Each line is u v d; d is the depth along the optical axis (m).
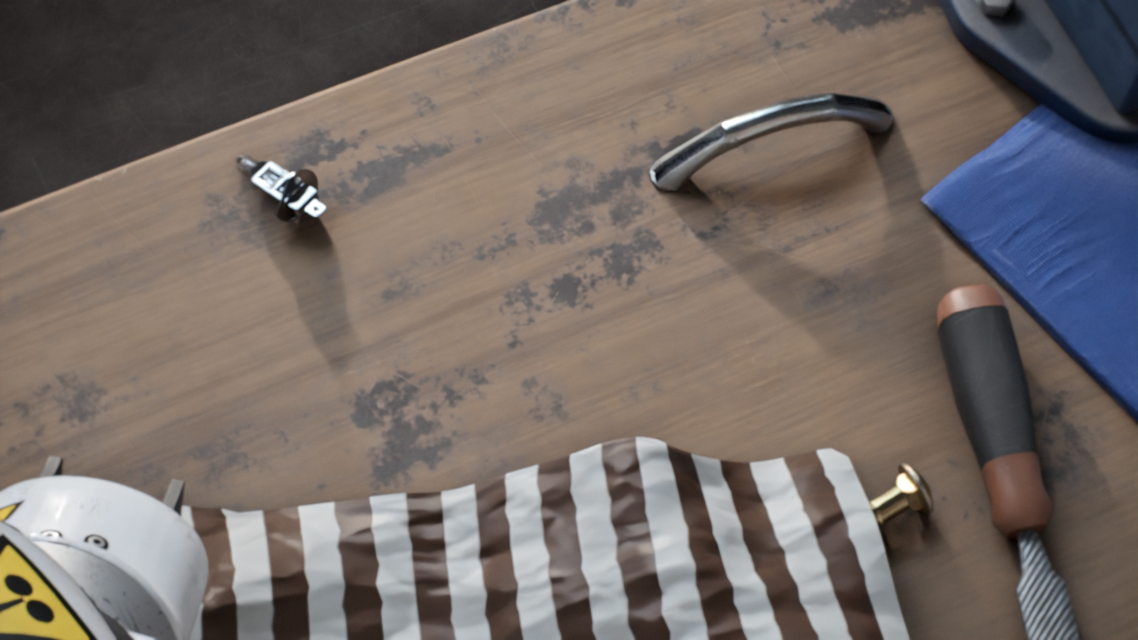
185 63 1.962
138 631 0.582
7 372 0.870
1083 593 0.842
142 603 0.591
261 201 0.907
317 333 0.881
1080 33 0.922
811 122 0.904
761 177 0.919
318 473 0.855
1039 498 0.835
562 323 0.887
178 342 0.878
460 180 0.914
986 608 0.839
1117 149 0.924
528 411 0.869
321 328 0.882
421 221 0.905
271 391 0.870
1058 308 0.892
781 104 0.899
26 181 1.905
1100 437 0.871
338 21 1.986
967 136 0.931
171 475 0.853
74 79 1.952
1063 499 0.859
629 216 0.909
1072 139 0.926
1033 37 0.935
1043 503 0.834
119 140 1.926
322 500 0.850
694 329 0.887
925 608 0.838
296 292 0.889
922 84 0.942
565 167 0.918
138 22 1.980
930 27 0.955
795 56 0.946
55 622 0.325
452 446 0.862
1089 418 0.875
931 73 0.944
